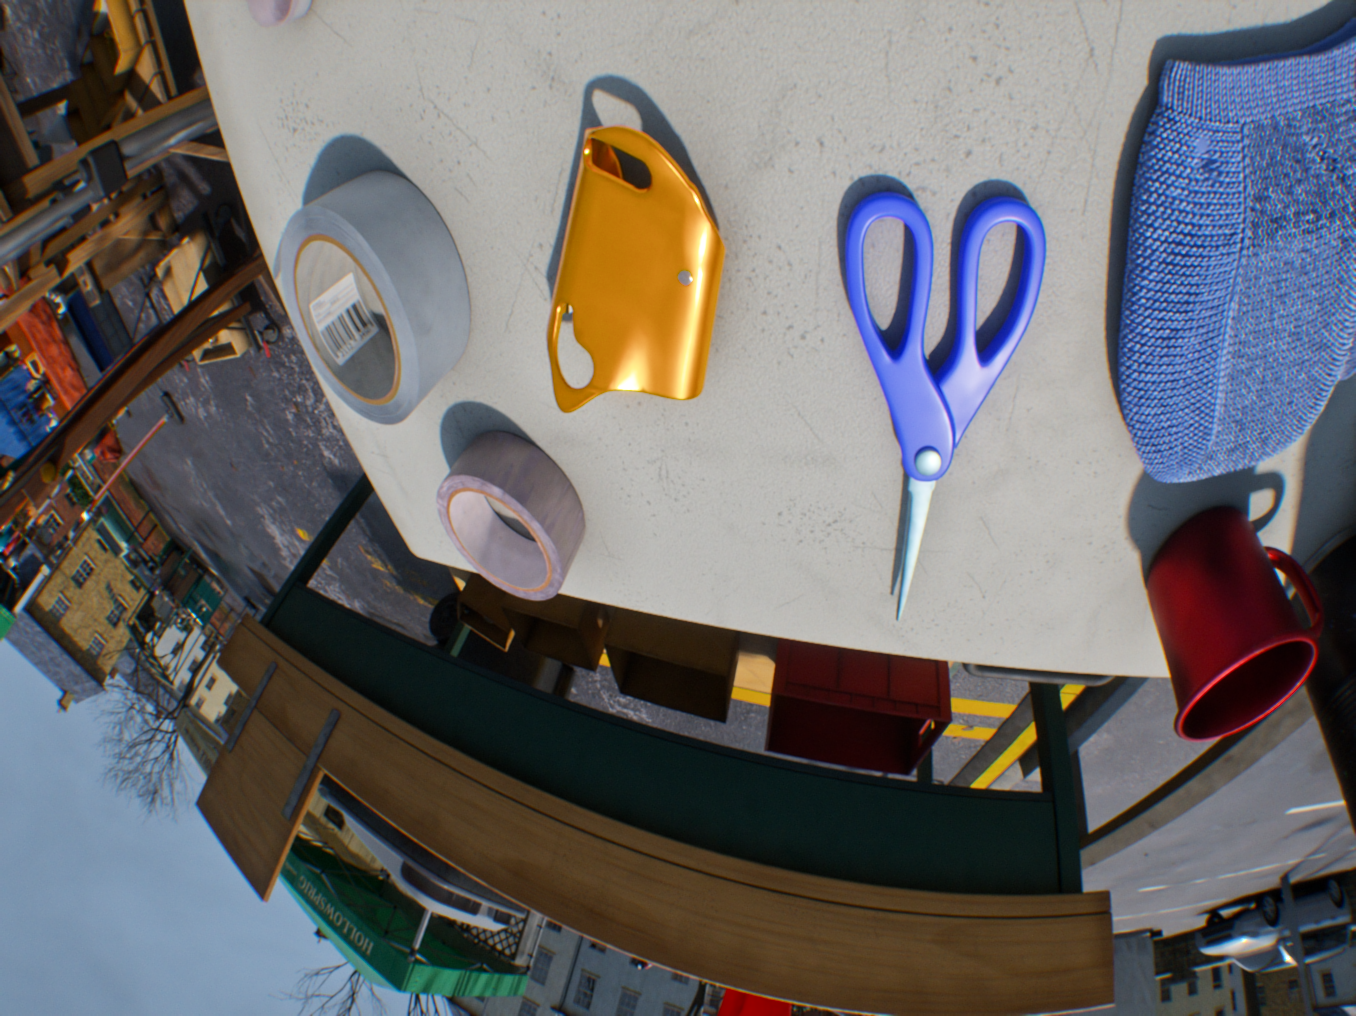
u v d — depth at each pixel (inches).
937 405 6.80
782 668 37.16
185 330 27.47
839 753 42.84
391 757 23.95
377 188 6.59
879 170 5.42
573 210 6.13
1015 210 4.79
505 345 9.06
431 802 22.31
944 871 19.31
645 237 6.06
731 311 7.41
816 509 9.51
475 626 58.26
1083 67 3.55
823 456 8.66
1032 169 4.63
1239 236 2.99
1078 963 13.58
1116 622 8.78
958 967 15.32
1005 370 6.49
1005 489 7.80
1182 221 3.48
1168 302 4.11
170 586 243.42
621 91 5.62
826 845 21.23
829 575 10.62
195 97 25.44
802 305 7.00
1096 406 6.19
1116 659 9.52
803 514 9.69
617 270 6.46
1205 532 5.96
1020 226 5.15
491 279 8.14
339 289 8.37
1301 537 5.21
